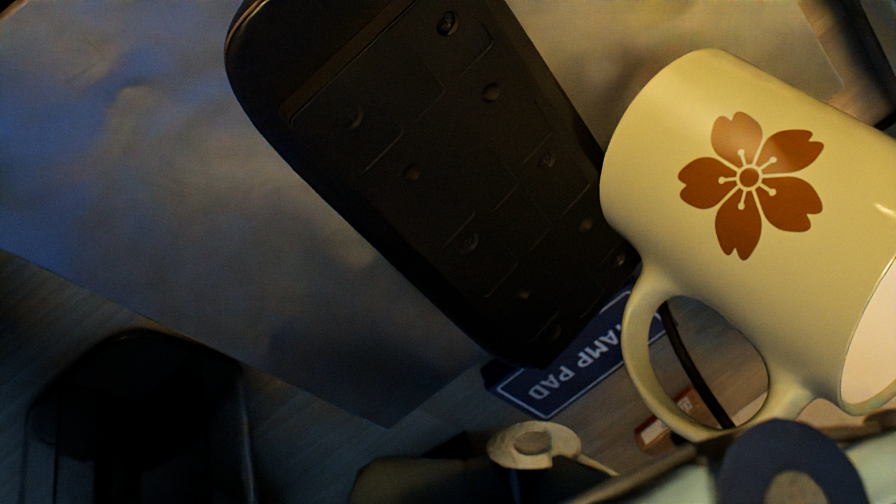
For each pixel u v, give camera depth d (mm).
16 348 427
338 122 295
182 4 311
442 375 477
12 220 334
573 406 627
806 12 495
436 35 306
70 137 324
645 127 375
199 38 321
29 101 311
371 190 313
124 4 304
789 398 337
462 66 320
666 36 401
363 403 466
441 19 306
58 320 427
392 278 423
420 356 462
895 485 103
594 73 398
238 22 270
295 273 399
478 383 573
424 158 323
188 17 315
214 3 315
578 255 403
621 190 381
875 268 302
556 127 362
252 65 276
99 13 303
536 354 411
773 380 341
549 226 384
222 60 329
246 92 279
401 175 327
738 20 412
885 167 326
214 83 333
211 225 368
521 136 353
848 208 317
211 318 396
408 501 143
